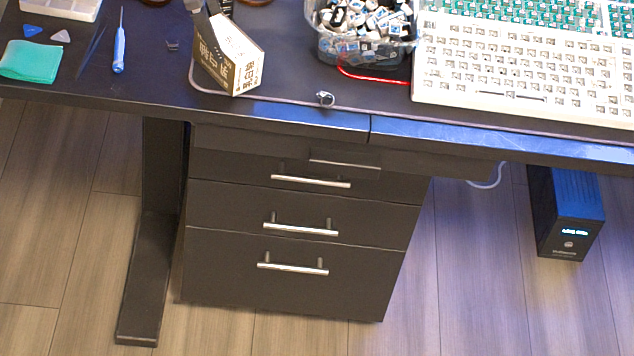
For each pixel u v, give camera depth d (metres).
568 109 1.421
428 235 2.234
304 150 1.419
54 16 1.435
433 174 1.447
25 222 2.102
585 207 2.151
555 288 2.187
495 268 2.200
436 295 2.129
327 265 1.847
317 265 1.818
